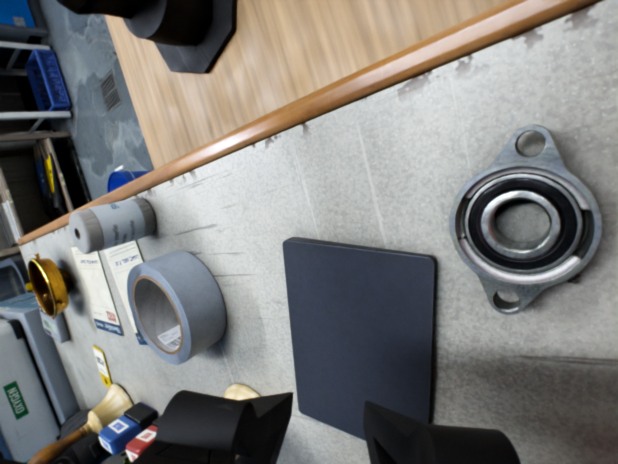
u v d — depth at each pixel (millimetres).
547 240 162
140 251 435
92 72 2155
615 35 142
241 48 495
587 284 170
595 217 146
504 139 176
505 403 210
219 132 565
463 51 177
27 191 2661
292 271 271
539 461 206
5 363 787
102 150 2324
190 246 367
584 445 189
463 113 184
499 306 180
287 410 144
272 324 321
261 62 480
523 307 173
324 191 250
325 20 410
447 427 86
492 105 175
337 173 240
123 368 579
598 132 153
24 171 2662
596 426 183
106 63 2034
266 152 273
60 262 635
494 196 173
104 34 1972
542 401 196
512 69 166
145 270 346
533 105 165
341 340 262
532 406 200
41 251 690
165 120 641
